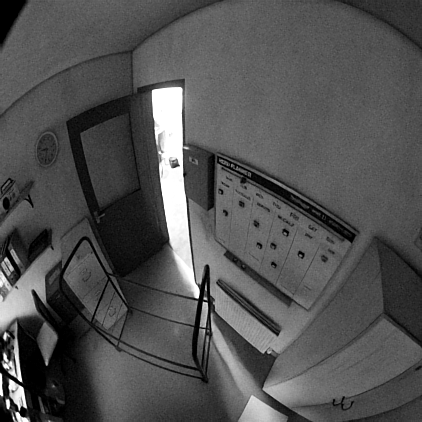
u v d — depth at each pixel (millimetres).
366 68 319
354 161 525
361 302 472
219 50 684
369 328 342
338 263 744
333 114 510
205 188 1134
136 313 1818
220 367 1559
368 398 404
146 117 1577
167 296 2075
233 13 525
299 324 1167
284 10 398
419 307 267
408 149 310
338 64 395
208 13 584
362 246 623
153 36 880
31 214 706
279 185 820
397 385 254
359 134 465
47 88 480
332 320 699
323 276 842
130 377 1264
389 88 281
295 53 487
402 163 354
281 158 767
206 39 686
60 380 754
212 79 802
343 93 440
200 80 853
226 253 1352
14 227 477
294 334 1263
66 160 1005
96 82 973
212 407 1245
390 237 492
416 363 177
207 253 1650
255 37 546
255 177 904
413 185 335
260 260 1154
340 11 257
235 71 699
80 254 1098
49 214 949
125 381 1211
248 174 927
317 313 993
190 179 1209
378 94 331
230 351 1697
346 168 564
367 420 430
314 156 649
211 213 1332
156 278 2233
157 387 1284
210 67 769
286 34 461
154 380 1328
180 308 1991
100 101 1120
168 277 2277
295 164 730
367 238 591
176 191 3804
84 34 344
